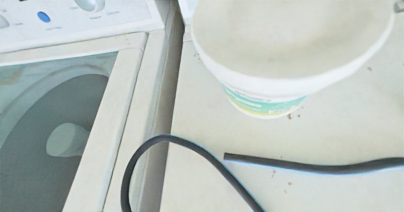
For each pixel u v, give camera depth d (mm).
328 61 120
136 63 362
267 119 252
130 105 328
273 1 162
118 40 406
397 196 185
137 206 269
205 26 166
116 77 352
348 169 194
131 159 265
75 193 263
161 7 385
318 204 196
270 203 207
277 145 233
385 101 225
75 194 263
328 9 145
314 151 220
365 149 208
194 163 250
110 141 289
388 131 210
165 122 378
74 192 264
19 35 467
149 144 271
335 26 136
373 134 213
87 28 421
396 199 184
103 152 282
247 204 213
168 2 425
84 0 346
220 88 294
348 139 216
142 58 387
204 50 153
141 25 397
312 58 124
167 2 419
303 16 146
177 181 245
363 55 116
